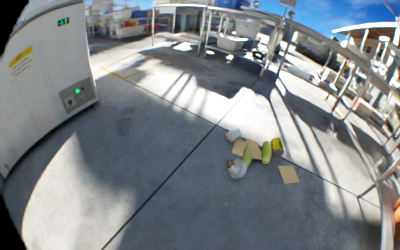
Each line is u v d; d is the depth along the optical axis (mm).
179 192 601
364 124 1783
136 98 1084
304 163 857
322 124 1331
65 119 673
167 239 435
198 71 1727
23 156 379
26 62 255
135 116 921
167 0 1867
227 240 470
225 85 1531
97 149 656
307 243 456
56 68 485
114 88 1153
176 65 1792
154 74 1483
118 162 638
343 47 1166
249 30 3165
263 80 1926
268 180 724
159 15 3645
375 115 1367
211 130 959
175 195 587
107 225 402
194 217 527
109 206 465
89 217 393
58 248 204
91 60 1720
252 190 667
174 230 469
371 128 1771
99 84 1175
